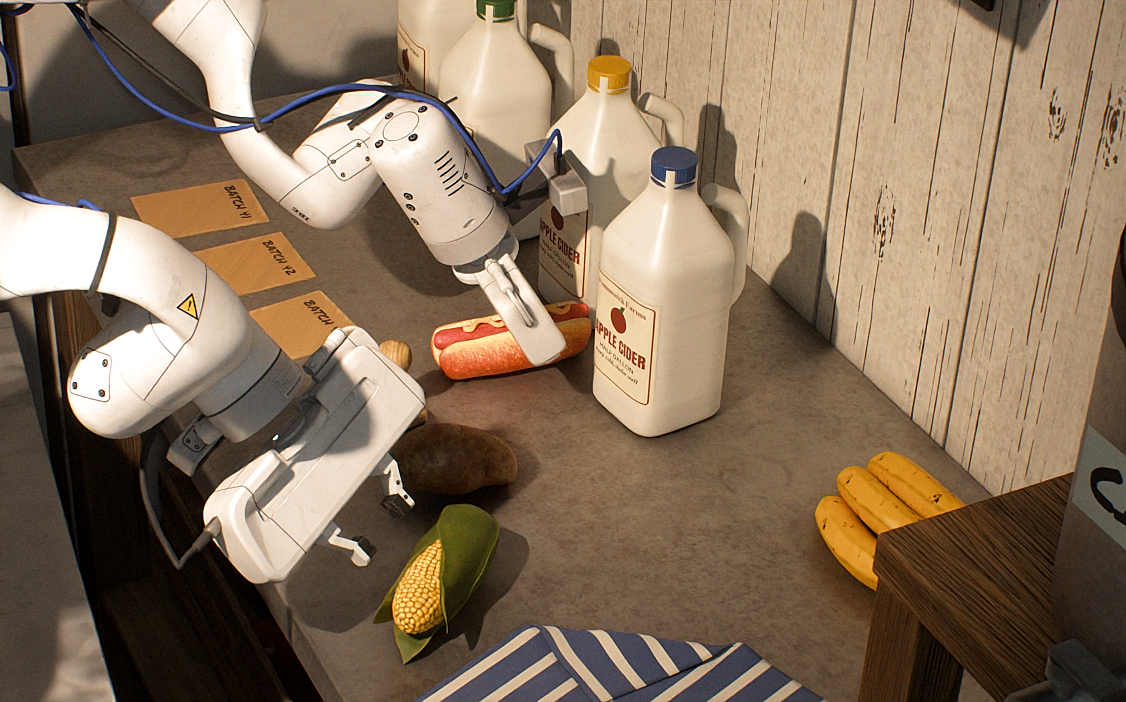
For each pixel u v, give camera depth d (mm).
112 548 2524
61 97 2378
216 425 1599
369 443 1643
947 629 1228
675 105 1996
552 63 2453
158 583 2563
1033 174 1701
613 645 1662
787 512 1819
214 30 1808
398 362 1865
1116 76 1586
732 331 2043
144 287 1433
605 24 2309
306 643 1667
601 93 1933
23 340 2518
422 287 2086
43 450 2037
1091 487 1116
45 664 1796
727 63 2090
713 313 1854
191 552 1564
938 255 1847
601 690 1627
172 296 1445
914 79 1820
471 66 2056
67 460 2638
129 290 1428
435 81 2225
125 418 1507
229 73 1809
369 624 1682
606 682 1635
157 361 1476
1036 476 1789
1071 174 1658
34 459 2025
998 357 1799
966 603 1224
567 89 2132
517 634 1677
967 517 1290
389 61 2552
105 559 2528
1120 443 1101
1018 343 1770
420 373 1966
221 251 2122
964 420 1866
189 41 1818
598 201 1953
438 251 1862
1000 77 1713
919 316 1894
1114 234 1629
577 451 1878
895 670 1296
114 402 1498
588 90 1951
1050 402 1749
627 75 1931
